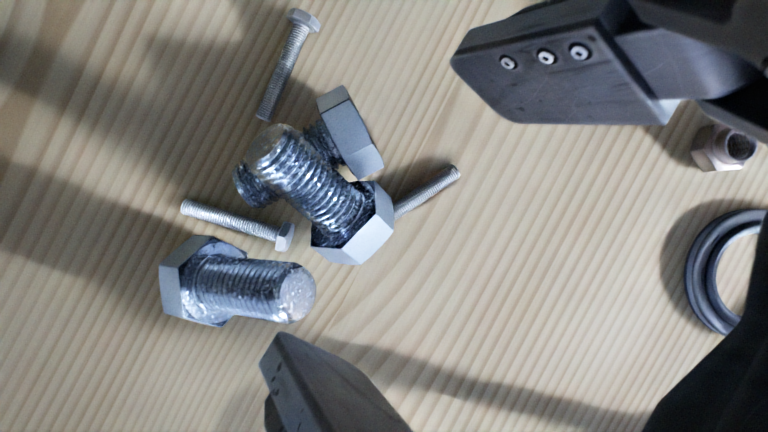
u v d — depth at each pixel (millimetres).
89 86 173
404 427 79
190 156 178
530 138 192
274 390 77
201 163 179
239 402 184
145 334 179
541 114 93
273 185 147
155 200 177
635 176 197
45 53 171
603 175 196
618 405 202
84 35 172
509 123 190
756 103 60
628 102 73
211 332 182
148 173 177
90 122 174
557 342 197
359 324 188
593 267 197
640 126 196
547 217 194
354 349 188
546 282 195
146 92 175
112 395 179
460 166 189
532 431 198
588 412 200
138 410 180
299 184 144
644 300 200
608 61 67
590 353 199
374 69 184
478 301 193
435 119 187
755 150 186
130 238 177
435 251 190
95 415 179
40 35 171
